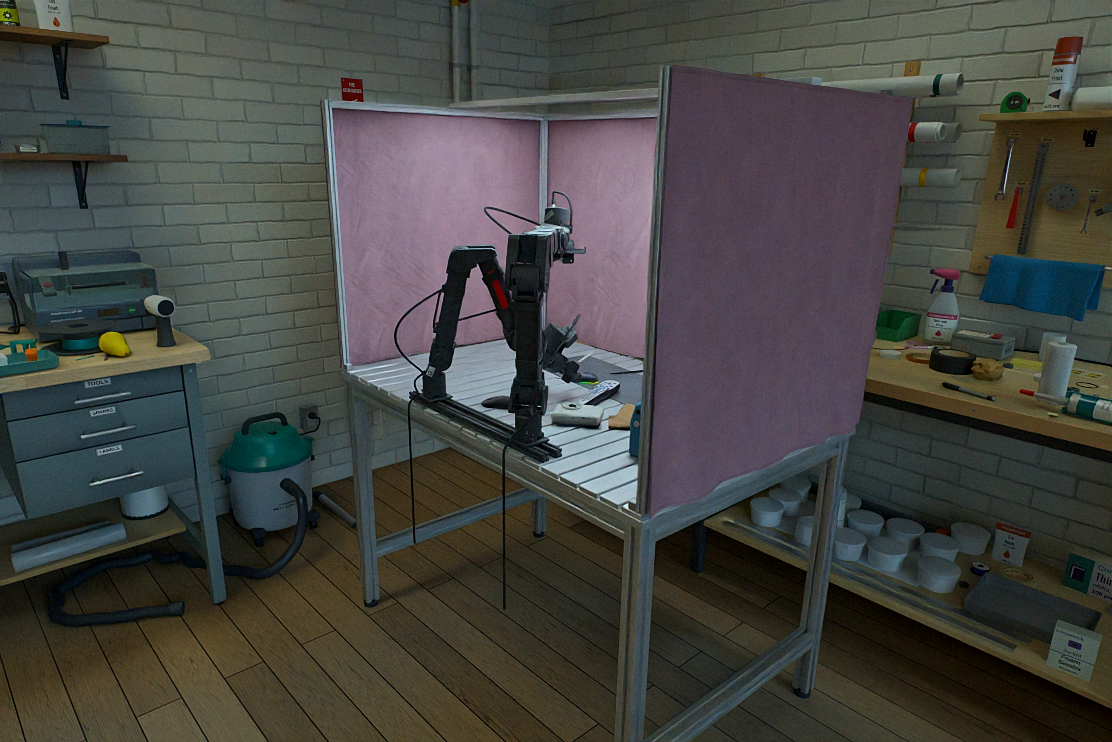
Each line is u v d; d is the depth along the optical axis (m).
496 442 1.702
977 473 2.567
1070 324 2.283
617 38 3.373
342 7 2.963
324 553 2.814
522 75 3.632
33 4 2.317
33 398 1.987
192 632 2.342
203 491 2.354
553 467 1.571
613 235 2.421
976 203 2.412
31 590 2.550
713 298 1.328
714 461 1.457
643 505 1.358
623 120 2.303
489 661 2.232
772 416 1.558
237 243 2.894
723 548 2.906
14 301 2.315
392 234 2.292
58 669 2.169
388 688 2.112
